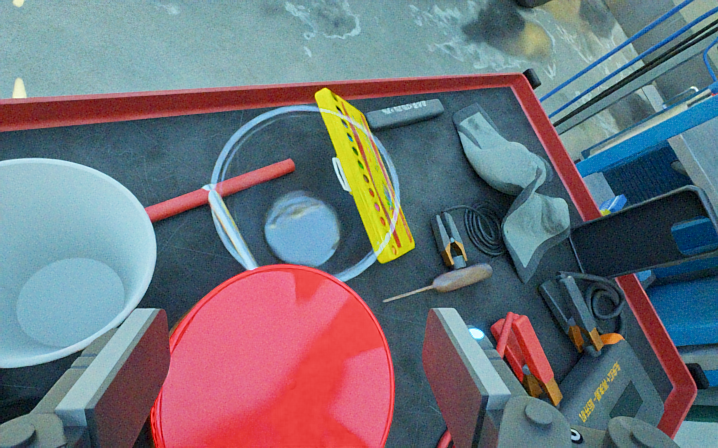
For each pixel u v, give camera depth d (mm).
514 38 2561
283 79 1465
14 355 143
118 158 271
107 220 189
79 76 1101
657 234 425
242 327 129
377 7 1932
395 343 324
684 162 653
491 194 461
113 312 231
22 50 1052
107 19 1206
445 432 313
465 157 463
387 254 277
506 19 2609
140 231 171
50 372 212
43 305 217
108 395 75
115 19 1219
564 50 2905
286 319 137
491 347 102
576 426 78
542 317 426
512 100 567
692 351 705
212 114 319
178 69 1264
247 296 133
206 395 116
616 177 2089
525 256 442
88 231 204
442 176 430
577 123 2030
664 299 1087
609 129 2775
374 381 144
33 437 61
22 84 1021
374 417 139
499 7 2625
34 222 184
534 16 2864
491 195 460
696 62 3453
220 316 126
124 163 271
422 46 1998
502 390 81
